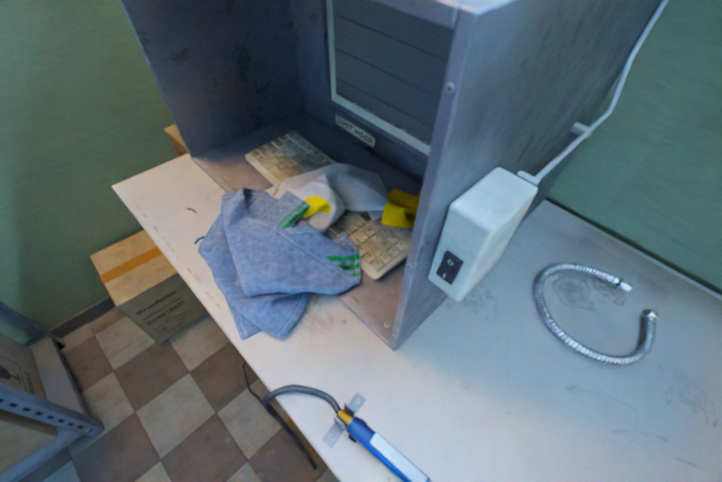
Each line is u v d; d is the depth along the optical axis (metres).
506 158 0.340
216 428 1.187
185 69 0.644
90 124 1.041
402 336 0.479
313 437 0.431
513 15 0.189
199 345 1.372
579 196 0.691
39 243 1.128
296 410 0.450
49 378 1.198
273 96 0.814
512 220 0.305
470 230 0.292
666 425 0.453
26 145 0.963
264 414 1.220
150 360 1.327
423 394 0.468
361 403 0.456
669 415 0.461
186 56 0.633
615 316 0.554
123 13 0.949
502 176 0.319
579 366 0.500
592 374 0.493
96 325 1.411
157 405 1.227
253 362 0.488
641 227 0.639
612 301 0.572
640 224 0.637
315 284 0.526
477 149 0.268
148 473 1.099
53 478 1.083
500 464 0.419
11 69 0.858
